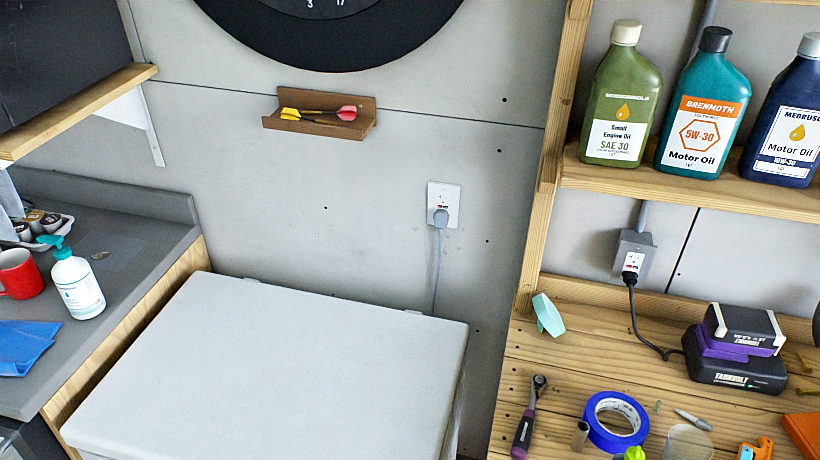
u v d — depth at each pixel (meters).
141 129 1.384
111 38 1.162
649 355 1.190
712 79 0.834
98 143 1.451
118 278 1.341
